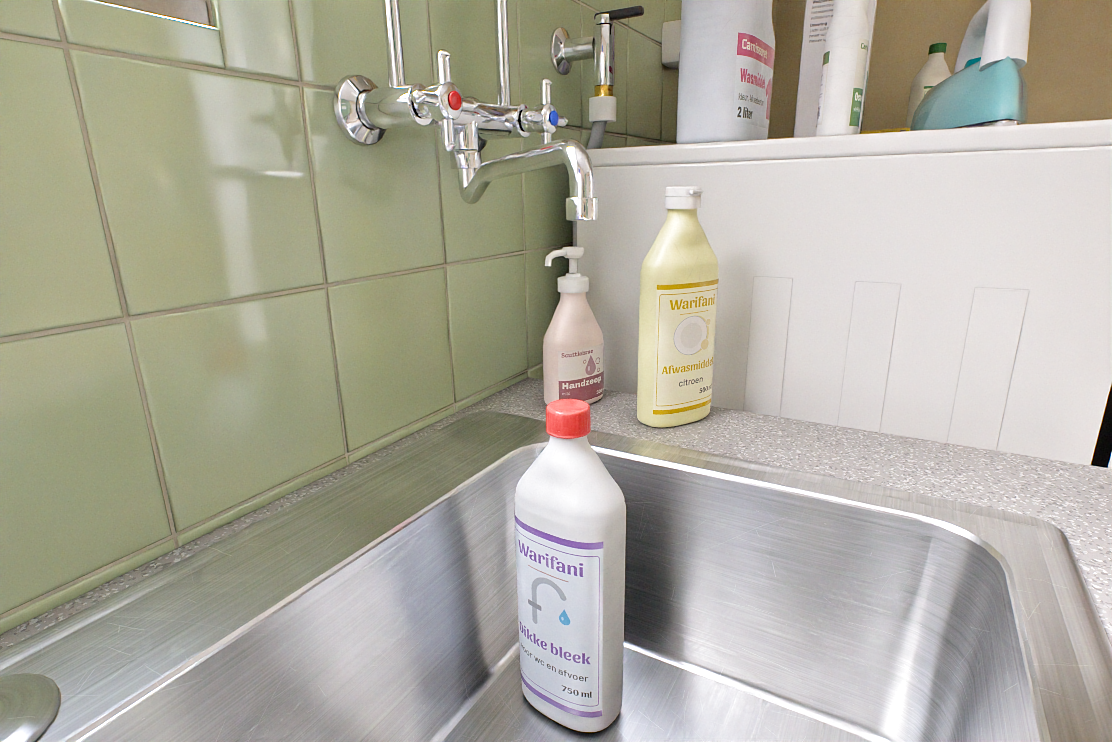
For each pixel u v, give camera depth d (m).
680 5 1.092
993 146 0.538
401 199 0.569
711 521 0.527
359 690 0.421
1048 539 0.411
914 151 0.567
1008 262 0.553
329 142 0.493
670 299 0.581
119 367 0.382
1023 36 0.590
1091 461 0.560
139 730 0.298
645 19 0.974
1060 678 0.298
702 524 0.532
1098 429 0.551
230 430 0.451
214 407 0.438
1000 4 0.599
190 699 0.319
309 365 0.504
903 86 1.616
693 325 0.599
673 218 0.581
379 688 0.437
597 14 0.729
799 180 0.621
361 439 0.564
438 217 0.616
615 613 0.474
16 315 0.334
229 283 0.436
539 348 0.821
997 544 0.409
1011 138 0.530
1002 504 0.464
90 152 0.356
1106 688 0.290
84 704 0.293
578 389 0.675
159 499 0.413
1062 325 0.545
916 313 0.599
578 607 0.461
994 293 0.563
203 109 0.405
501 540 0.559
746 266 0.669
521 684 0.549
